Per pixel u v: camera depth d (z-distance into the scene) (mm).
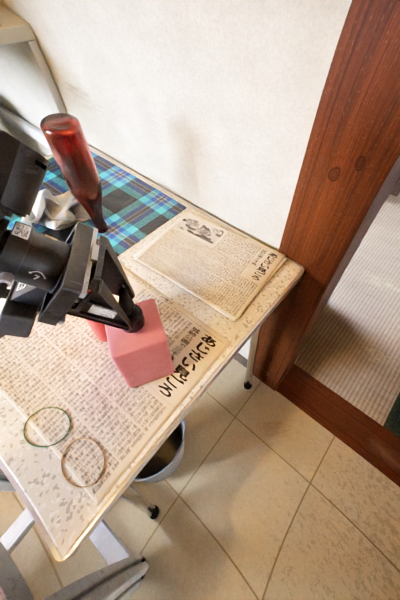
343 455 1099
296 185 564
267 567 949
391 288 1509
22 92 1040
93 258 342
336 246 591
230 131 595
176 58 579
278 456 1094
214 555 959
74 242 343
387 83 403
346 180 500
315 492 1040
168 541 975
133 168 891
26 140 1268
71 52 764
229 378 1251
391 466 1087
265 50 474
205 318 601
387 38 386
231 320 599
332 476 1065
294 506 1019
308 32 431
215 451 1103
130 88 702
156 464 1079
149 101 687
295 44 446
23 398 518
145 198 811
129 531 989
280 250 694
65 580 951
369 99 420
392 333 1370
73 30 719
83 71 775
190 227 744
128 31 619
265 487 1045
